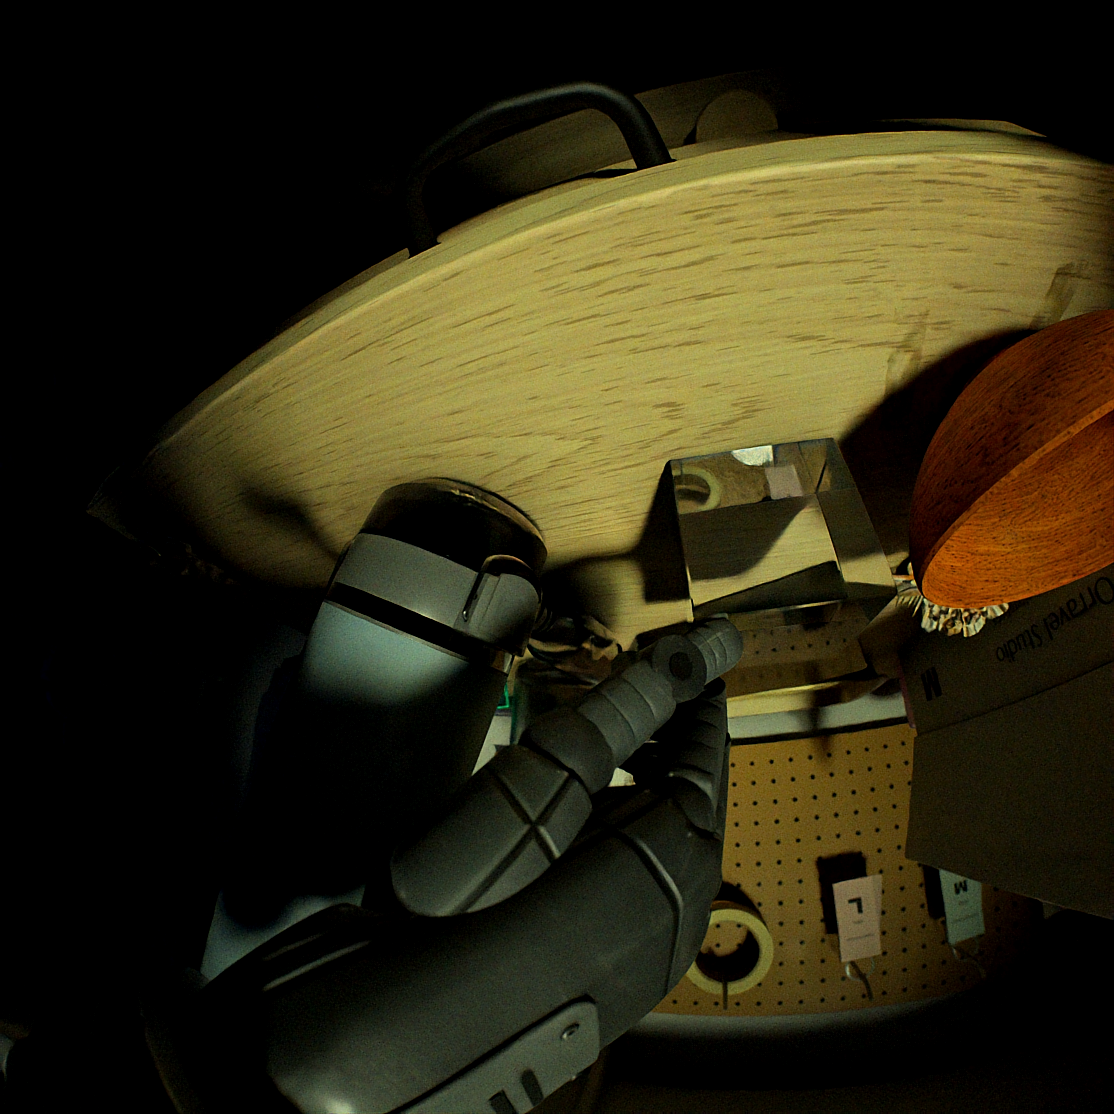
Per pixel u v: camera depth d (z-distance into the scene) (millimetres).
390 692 120
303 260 564
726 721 91
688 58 431
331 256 350
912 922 290
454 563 134
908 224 62
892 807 364
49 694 579
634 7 368
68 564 839
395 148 590
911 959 268
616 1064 327
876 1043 239
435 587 131
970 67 205
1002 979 202
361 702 118
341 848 106
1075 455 85
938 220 59
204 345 862
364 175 631
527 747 69
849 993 278
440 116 543
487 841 52
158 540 198
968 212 54
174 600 1164
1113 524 78
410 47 430
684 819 59
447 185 488
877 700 444
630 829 57
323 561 221
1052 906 196
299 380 116
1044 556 101
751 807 434
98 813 705
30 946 413
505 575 135
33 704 685
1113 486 76
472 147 598
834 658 248
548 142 433
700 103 365
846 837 372
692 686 80
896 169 53
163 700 704
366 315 98
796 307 88
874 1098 183
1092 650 106
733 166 66
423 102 518
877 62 255
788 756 445
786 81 315
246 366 123
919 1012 238
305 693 122
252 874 102
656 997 54
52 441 642
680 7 357
